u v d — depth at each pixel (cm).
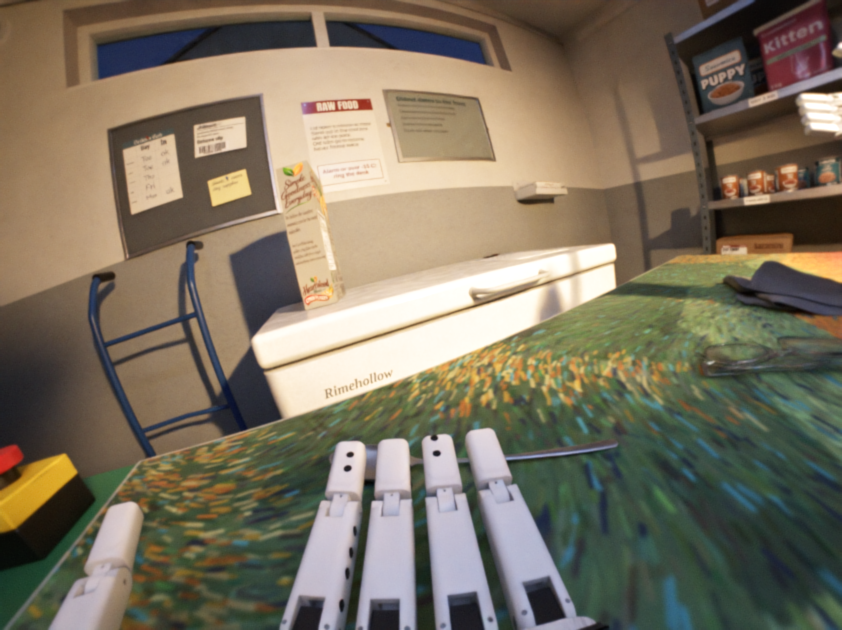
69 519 11.2
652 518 8.3
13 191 46.5
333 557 6.4
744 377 13.3
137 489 16.0
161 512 13.6
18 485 9.0
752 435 9.2
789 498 5.7
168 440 82.1
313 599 5.2
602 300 43.0
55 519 10.2
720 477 8.3
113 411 71.9
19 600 5.8
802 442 7.2
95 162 59.0
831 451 6.0
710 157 92.6
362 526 12.7
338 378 44.5
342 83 91.3
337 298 58.7
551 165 140.6
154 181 69.4
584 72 136.0
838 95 11.4
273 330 40.2
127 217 67.4
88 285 64.5
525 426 18.3
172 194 73.2
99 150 58.8
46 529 9.3
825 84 34.8
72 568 8.2
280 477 17.6
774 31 39.2
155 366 78.7
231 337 90.1
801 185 55.3
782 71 42.2
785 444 7.7
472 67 112.8
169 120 67.3
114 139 59.8
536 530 6.6
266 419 98.2
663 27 82.3
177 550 10.7
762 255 44.8
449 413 22.6
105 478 17.4
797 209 65.0
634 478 10.8
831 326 13.0
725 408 11.8
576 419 17.2
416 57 101.0
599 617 5.7
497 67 127.6
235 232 86.1
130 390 74.8
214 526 12.8
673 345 21.7
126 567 5.1
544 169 138.5
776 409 9.6
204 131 73.7
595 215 162.1
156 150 67.6
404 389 28.9
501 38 117.4
